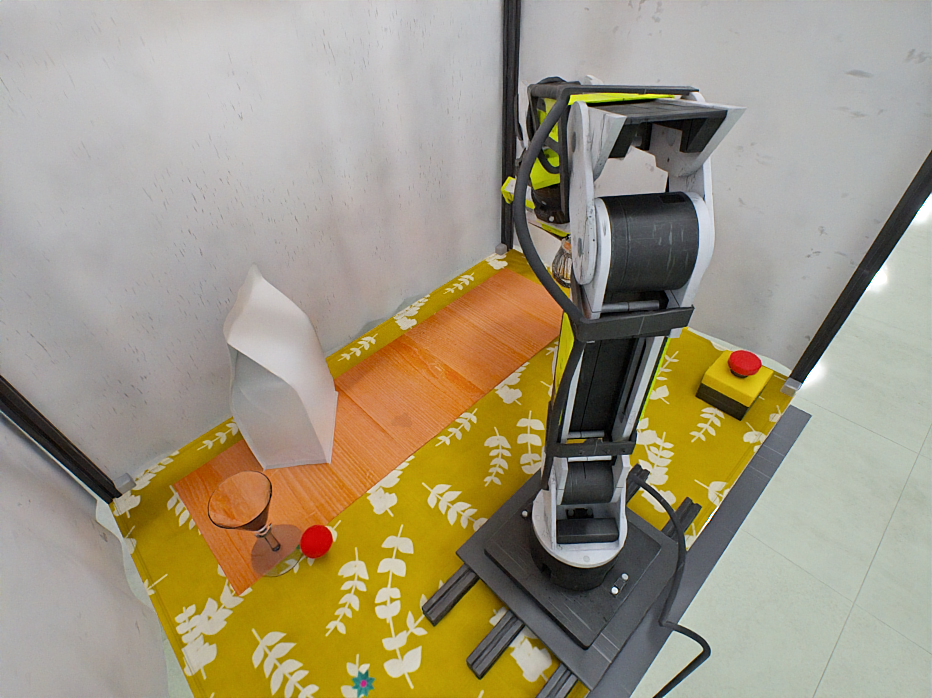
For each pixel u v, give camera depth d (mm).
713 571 1263
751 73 589
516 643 509
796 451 1499
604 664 468
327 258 756
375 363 823
